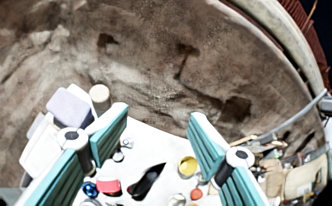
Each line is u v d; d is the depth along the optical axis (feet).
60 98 1.324
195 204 0.928
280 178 0.915
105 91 1.117
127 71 3.524
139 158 1.427
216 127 3.846
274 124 3.277
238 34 2.224
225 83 3.096
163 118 3.726
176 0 2.231
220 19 2.172
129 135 1.639
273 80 2.565
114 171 1.173
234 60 2.627
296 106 2.560
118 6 2.672
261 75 2.567
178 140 1.800
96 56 3.526
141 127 1.794
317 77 1.934
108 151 0.190
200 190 1.080
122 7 2.665
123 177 1.149
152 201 0.965
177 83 3.315
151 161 1.440
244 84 2.970
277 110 2.941
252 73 2.644
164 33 2.719
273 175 1.211
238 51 2.448
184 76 3.251
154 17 2.588
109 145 0.192
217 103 3.473
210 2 2.038
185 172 1.330
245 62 2.533
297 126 3.189
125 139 1.513
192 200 1.036
